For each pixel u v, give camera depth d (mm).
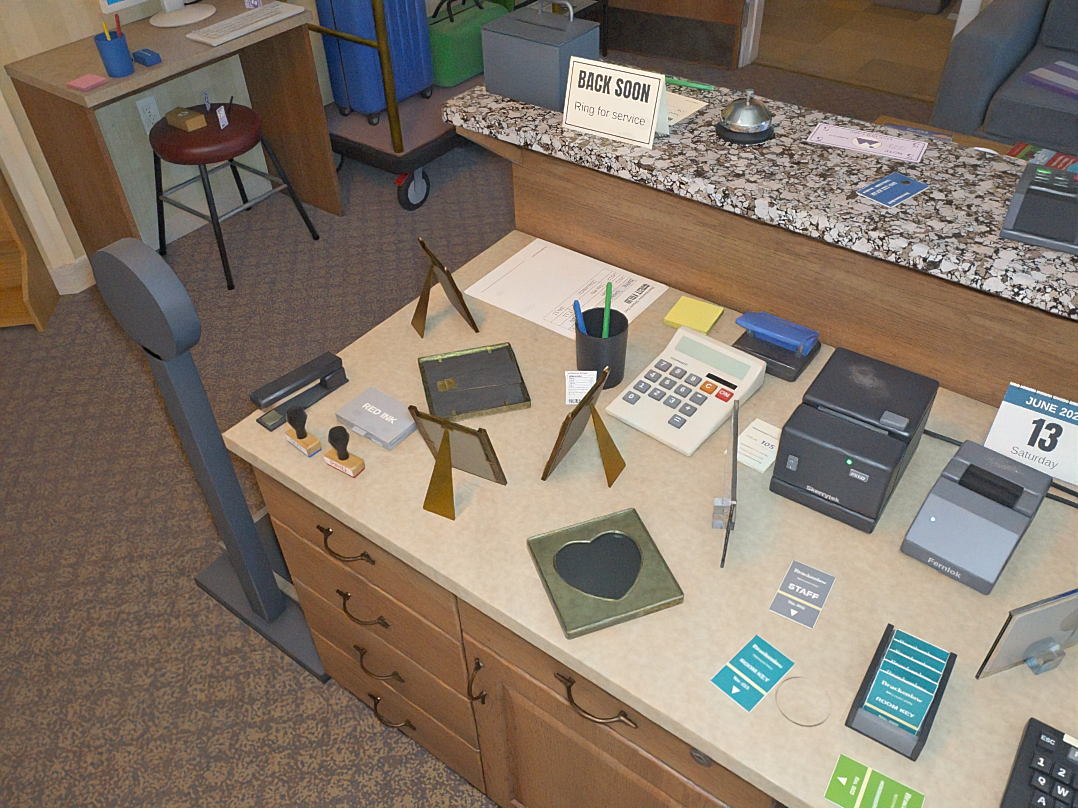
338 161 3489
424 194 3281
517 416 1301
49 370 2640
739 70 4208
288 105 3087
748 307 1463
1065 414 1144
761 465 1207
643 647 1003
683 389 1296
